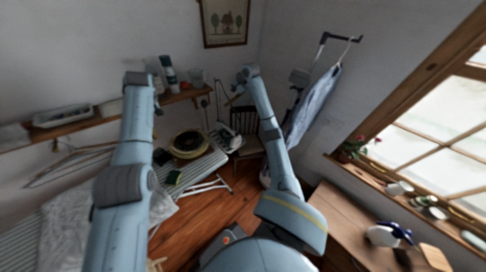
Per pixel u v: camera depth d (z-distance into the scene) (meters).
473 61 0.617
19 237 0.539
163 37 0.716
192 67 0.914
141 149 0.357
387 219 1.085
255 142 1.508
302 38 0.927
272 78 1.255
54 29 0.491
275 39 1.066
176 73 0.867
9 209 0.700
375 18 0.661
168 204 0.687
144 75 0.444
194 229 1.293
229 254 0.266
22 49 0.472
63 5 0.476
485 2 0.511
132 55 0.675
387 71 0.713
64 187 0.813
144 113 0.407
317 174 1.402
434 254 0.756
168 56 0.707
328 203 1.103
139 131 0.378
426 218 0.877
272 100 1.379
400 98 0.786
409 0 0.573
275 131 0.678
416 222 0.944
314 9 0.811
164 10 0.658
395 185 0.942
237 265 0.245
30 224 0.570
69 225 0.578
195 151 0.747
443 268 0.715
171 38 0.742
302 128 0.960
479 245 0.768
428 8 0.551
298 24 0.906
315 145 1.254
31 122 0.566
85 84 0.623
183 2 0.688
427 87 0.706
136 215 0.282
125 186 0.284
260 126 1.724
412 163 0.893
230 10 0.860
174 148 0.747
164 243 1.200
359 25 0.709
